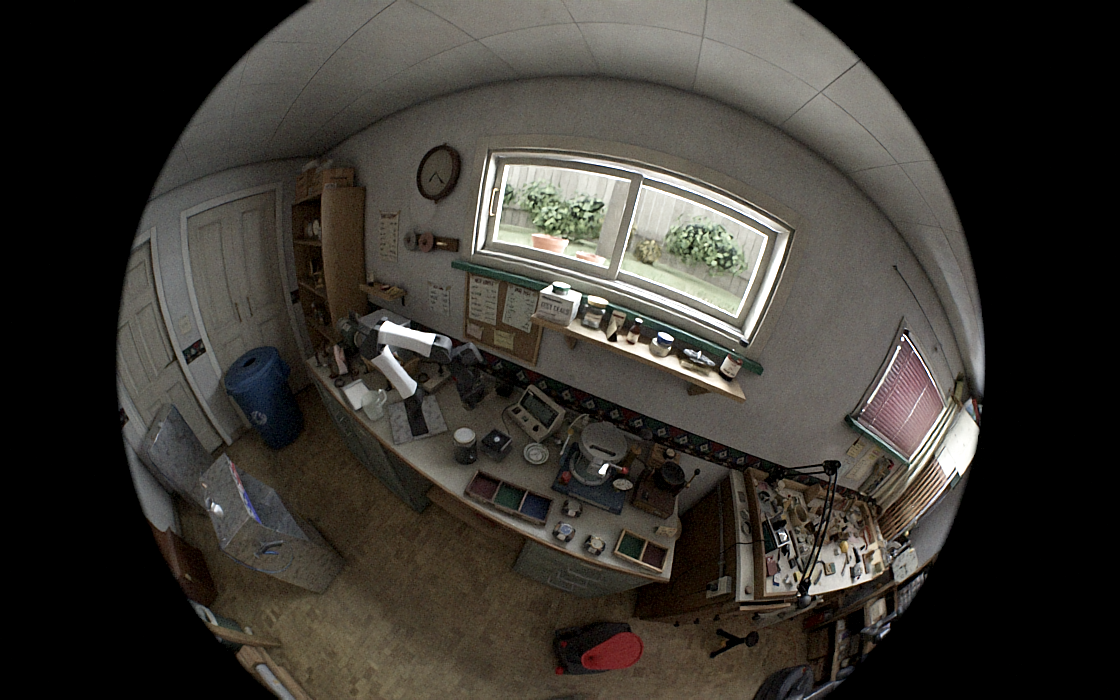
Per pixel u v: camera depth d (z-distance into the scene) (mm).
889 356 335
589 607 951
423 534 1157
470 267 922
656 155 530
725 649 498
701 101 370
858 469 544
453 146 726
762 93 196
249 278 876
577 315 851
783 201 424
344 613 518
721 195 521
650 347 735
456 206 861
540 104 552
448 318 1154
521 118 600
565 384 1062
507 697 390
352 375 956
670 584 828
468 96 584
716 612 506
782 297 555
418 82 444
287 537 446
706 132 429
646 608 841
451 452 821
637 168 593
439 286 1081
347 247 1063
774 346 640
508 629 781
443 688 357
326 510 999
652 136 507
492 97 571
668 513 690
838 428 583
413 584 867
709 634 679
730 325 759
